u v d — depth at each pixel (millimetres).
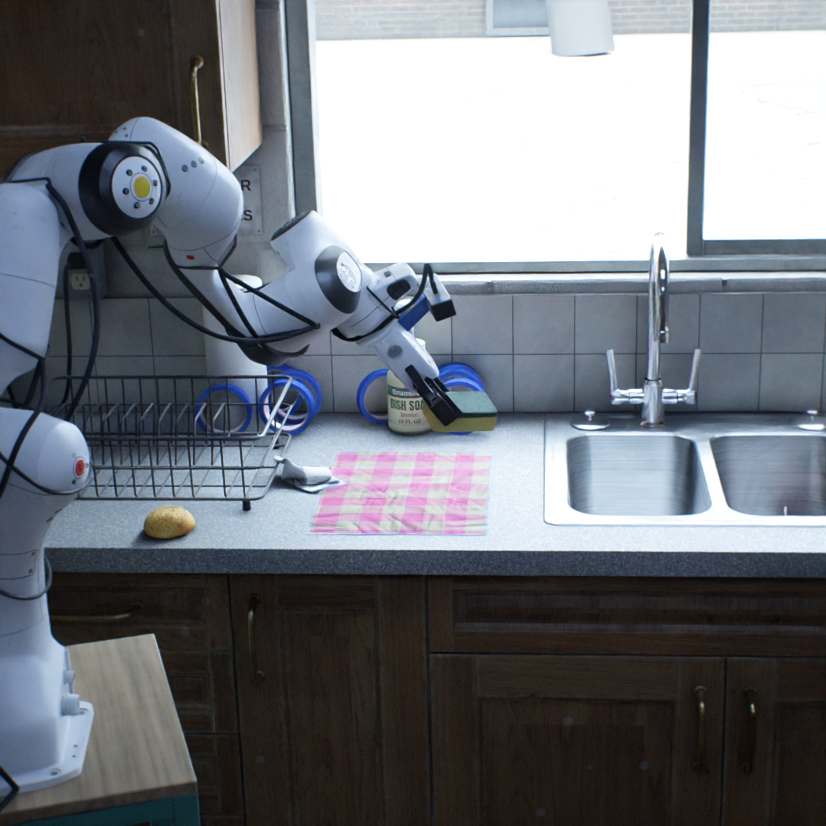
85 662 2028
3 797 1735
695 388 2795
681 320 2827
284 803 2538
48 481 1702
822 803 2463
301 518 2463
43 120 2493
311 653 2452
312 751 2508
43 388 1750
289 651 2461
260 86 2764
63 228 1824
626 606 2386
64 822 1731
